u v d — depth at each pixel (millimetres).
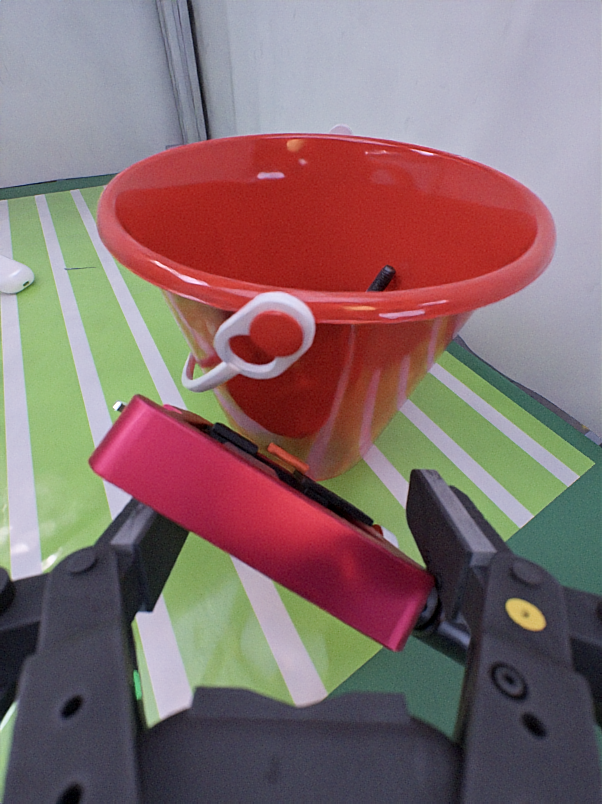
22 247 437
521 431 257
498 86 223
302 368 112
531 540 204
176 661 161
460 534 75
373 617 77
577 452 246
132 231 121
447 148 272
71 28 506
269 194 200
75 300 360
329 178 198
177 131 658
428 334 107
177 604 177
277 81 416
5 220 491
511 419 265
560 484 228
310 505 78
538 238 103
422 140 285
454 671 162
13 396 269
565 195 216
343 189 200
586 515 216
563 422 266
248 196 195
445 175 168
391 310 79
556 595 59
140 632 169
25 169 585
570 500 222
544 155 223
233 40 459
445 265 175
